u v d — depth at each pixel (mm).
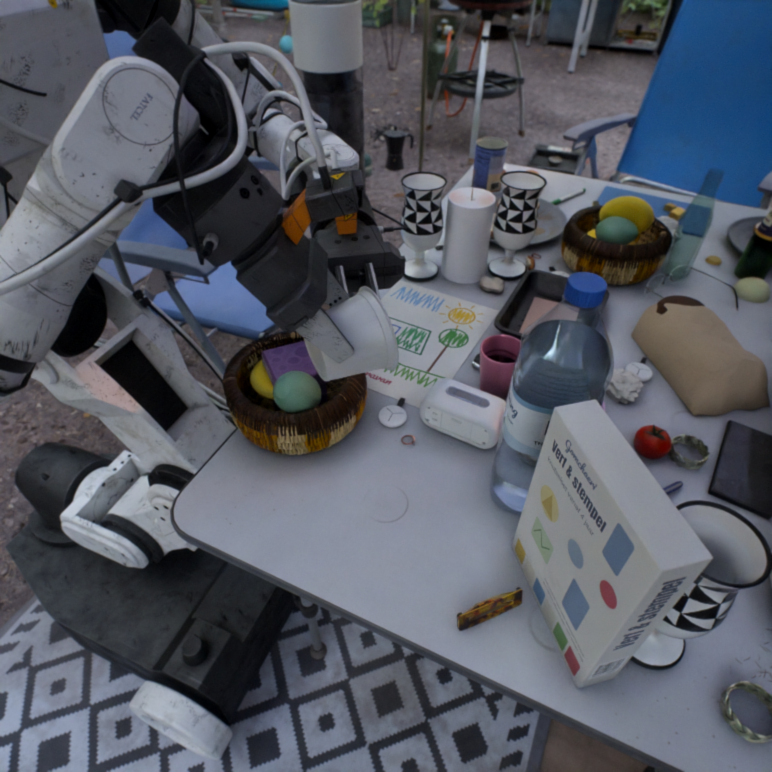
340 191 458
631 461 454
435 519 696
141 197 389
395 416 809
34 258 399
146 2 655
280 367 778
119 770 1069
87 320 777
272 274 477
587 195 1372
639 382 845
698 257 1159
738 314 1014
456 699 1164
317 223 692
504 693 558
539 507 566
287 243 490
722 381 801
